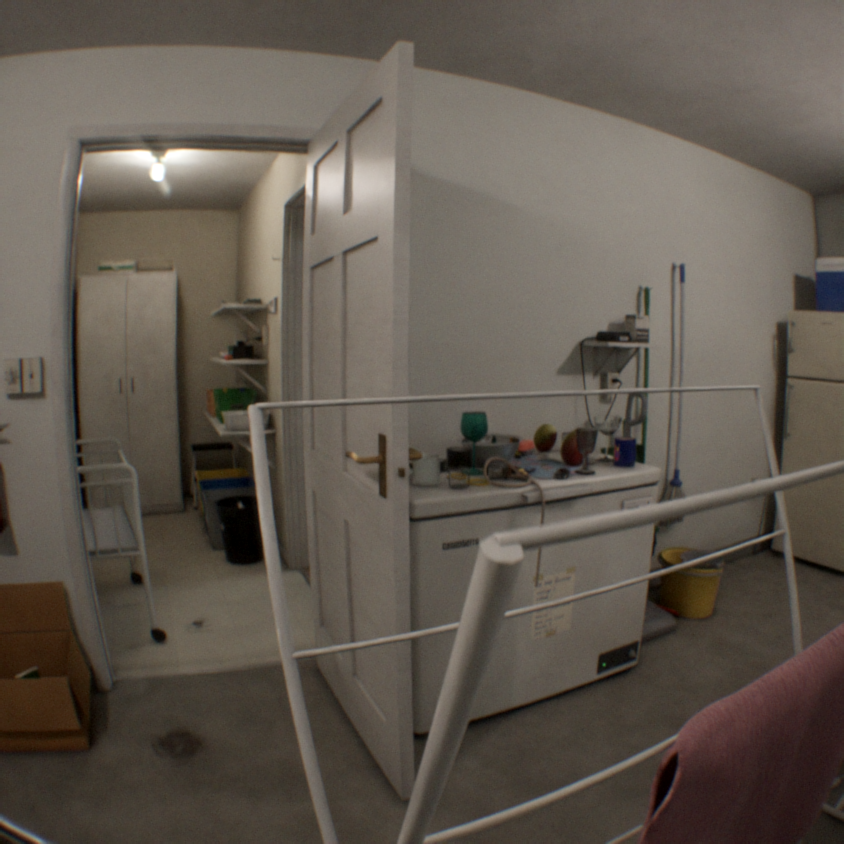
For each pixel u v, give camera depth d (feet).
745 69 6.388
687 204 9.898
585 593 2.263
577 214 8.828
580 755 5.820
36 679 4.833
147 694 6.535
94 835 3.845
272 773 5.389
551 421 9.008
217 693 6.833
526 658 6.673
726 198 10.393
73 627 6.225
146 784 4.817
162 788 4.816
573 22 5.888
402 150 4.400
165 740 5.649
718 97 7.532
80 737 5.081
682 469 10.466
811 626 8.205
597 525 0.690
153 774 5.008
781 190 11.278
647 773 5.368
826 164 9.535
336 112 5.818
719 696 6.688
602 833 4.525
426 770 0.796
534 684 6.788
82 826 3.911
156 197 13.687
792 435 11.122
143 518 14.034
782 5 4.546
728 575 10.757
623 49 6.463
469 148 7.913
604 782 5.306
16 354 5.660
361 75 7.092
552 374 8.922
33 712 4.747
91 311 13.167
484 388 8.438
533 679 6.769
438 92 7.600
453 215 7.931
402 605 4.847
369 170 5.043
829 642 1.621
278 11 5.521
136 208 14.575
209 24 5.566
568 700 6.980
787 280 11.550
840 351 9.943
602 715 6.584
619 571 7.153
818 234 12.054
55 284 5.754
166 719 6.073
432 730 0.763
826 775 1.725
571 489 6.488
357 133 5.333
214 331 16.410
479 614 0.641
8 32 4.343
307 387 7.068
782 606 9.104
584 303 9.051
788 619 8.584
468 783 5.420
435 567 5.993
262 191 12.853
